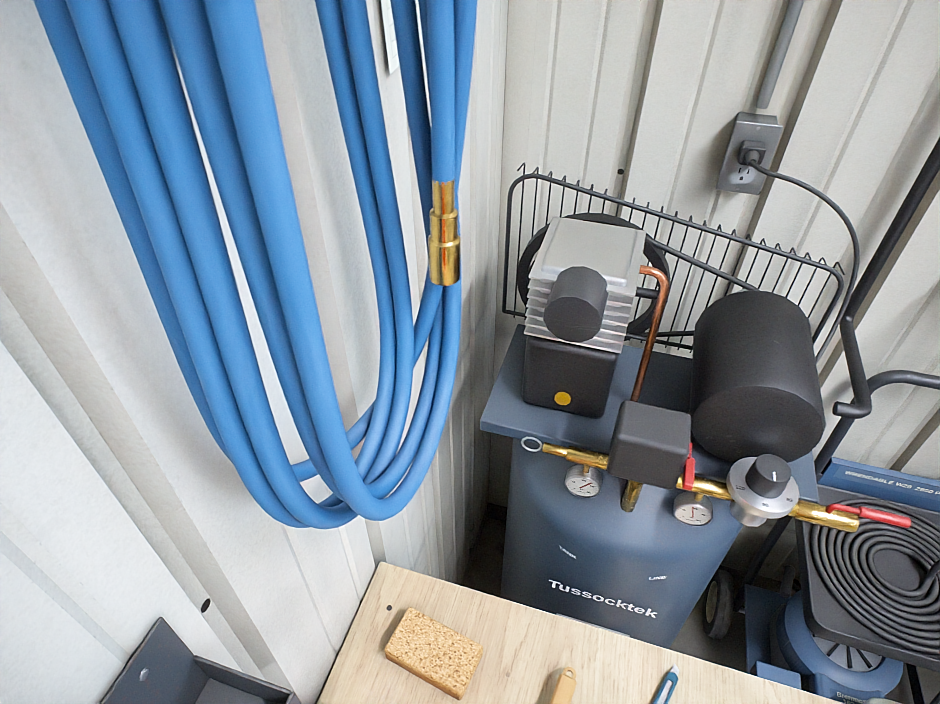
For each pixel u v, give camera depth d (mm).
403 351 535
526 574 1109
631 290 735
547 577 1036
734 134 891
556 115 1001
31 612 301
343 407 658
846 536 1182
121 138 227
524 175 892
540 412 916
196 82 210
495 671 750
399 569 848
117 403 330
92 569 335
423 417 552
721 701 725
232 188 238
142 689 389
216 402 312
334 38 382
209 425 370
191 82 211
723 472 835
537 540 999
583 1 878
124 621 369
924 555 1150
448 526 1320
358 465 519
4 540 281
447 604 812
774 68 843
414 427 547
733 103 907
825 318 896
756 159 865
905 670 1585
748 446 800
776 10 817
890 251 938
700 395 784
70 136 268
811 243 1013
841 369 1159
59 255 275
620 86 940
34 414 280
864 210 954
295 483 368
